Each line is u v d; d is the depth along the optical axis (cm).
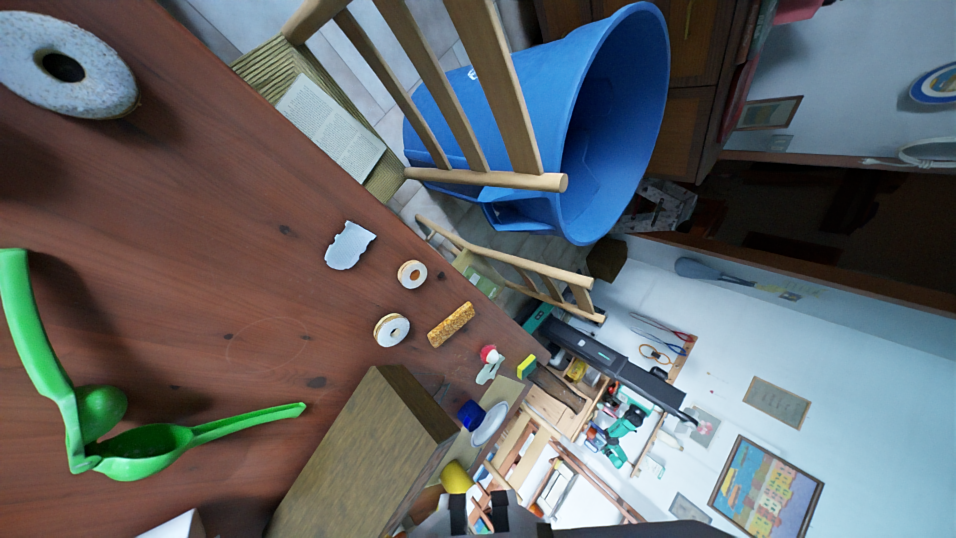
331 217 33.5
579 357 199.8
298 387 39.0
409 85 105.5
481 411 73.7
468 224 156.1
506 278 205.4
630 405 182.4
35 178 19.1
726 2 80.8
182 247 25.5
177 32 20.9
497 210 91.5
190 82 22.2
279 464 41.7
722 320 252.4
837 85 110.9
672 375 246.9
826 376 205.5
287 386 37.8
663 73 78.5
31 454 23.9
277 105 48.1
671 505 206.7
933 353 187.5
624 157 99.1
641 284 302.7
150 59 20.5
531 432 249.0
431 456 34.9
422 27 101.0
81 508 27.6
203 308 28.2
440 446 35.8
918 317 172.4
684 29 91.2
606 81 88.3
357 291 39.7
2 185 18.4
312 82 49.4
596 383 266.6
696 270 254.4
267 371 35.2
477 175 52.7
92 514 28.4
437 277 49.8
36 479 24.6
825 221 277.0
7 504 24.0
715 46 90.3
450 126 47.0
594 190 103.4
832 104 116.3
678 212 178.7
